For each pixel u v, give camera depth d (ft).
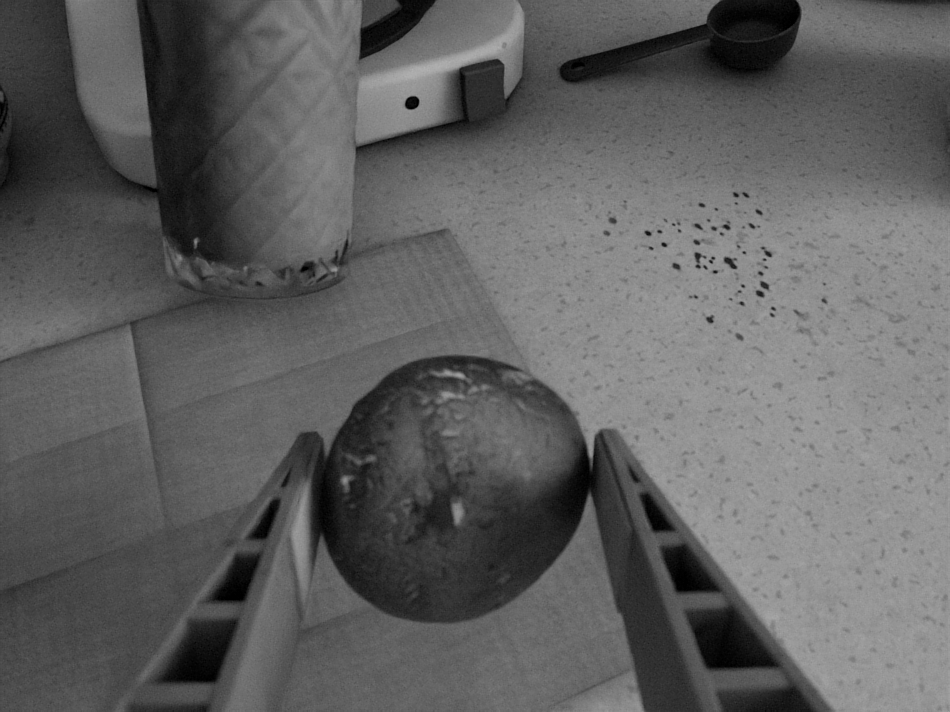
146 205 0.998
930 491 0.740
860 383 0.819
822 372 0.829
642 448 0.772
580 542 0.696
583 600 0.663
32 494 0.726
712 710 0.323
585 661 0.632
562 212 0.985
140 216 0.985
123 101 0.941
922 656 0.644
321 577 0.676
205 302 0.875
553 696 0.615
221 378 0.810
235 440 0.763
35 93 1.157
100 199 1.006
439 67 0.997
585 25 1.266
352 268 0.907
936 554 0.700
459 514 0.475
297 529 0.451
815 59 1.205
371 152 1.062
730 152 1.060
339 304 0.873
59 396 0.796
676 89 1.153
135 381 0.807
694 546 0.427
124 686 0.331
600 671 0.627
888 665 0.640
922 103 1.133
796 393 0.812
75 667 0.628
